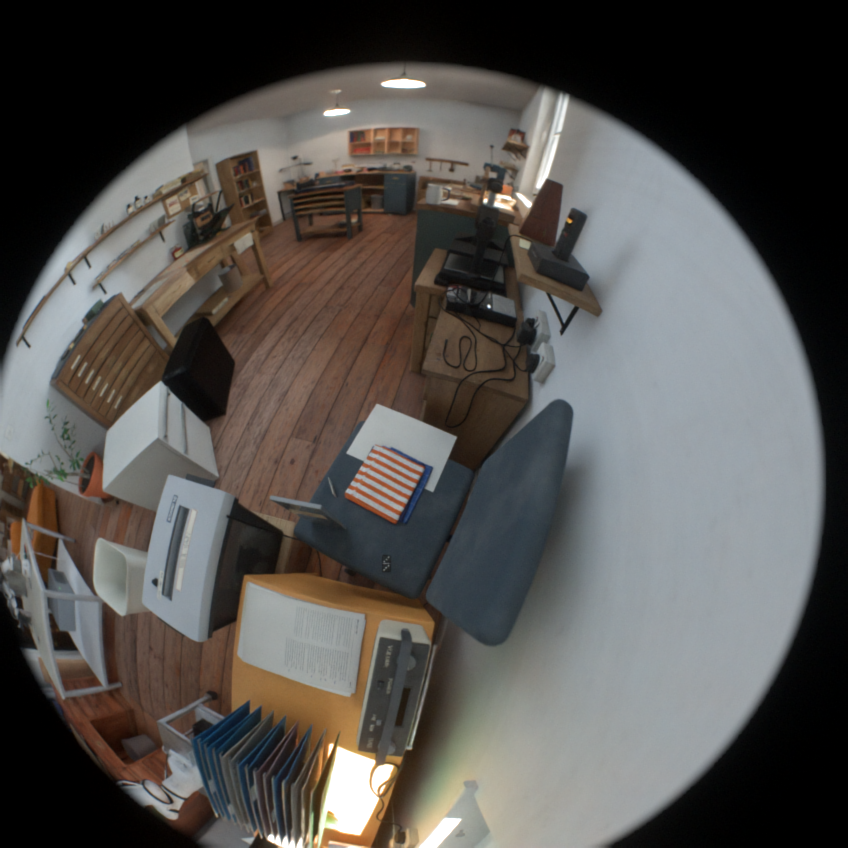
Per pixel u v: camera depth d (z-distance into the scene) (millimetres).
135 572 630
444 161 1837
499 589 276
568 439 342
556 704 238
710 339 109
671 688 89
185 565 421
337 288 1827
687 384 163
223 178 1041
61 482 618
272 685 448
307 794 190
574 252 429
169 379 913
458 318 786
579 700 203
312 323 1651
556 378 562
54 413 459
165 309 918
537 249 342
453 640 836
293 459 1294
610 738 115
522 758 216
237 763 170
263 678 452
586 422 407
